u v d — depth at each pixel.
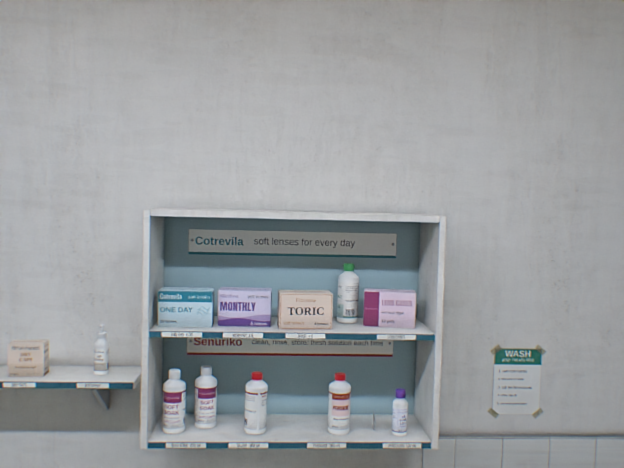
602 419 2.042
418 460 2.011
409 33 1.939
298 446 1.740
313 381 1.964
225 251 1.926
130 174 1.908
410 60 1.943
